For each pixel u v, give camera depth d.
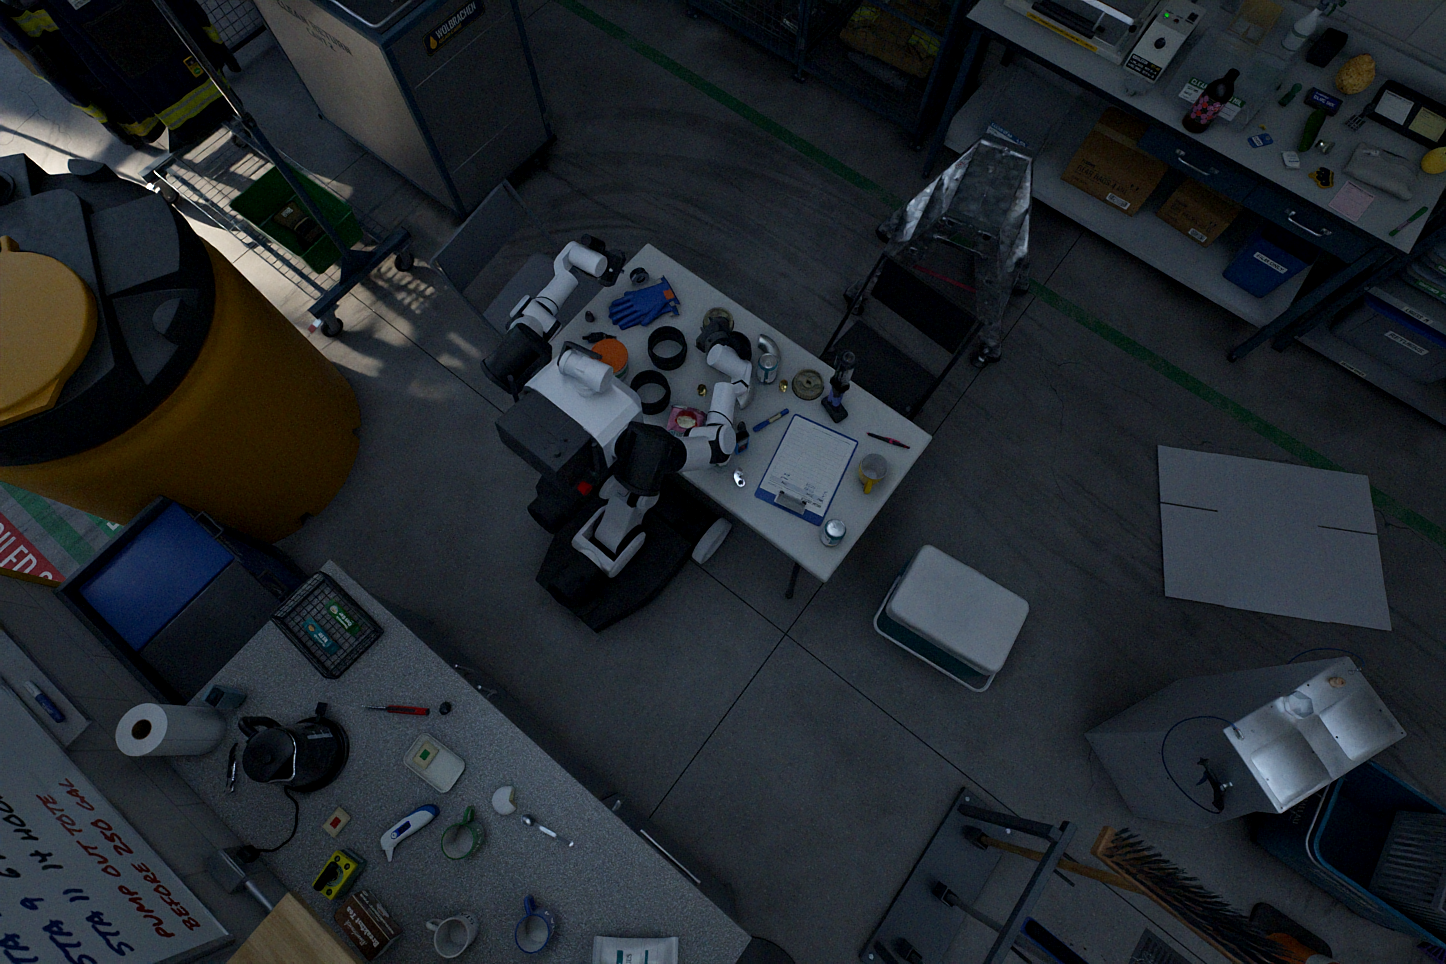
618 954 1.749
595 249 2.269
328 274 3.531
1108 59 2.827
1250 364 3.400
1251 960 1.396
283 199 3.398
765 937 2.607
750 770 2.793
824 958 2.586
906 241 3.268
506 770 1.947
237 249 3.576
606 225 3.639
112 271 2.141
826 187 3.728
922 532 3.116
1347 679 2.115
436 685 2.019
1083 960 1.351
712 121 3.869
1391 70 2.787
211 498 2.613
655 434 1.763
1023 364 3.392
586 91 3.932
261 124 3.840
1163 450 3.236
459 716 1.992
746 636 2.964
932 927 2.595
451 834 1.857
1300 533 3.117
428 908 1.837
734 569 3.056
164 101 2.721
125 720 1.766
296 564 3.051
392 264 3.553
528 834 1.895
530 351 1.861
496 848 1.884
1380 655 2.955
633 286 2.657
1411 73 2.756
